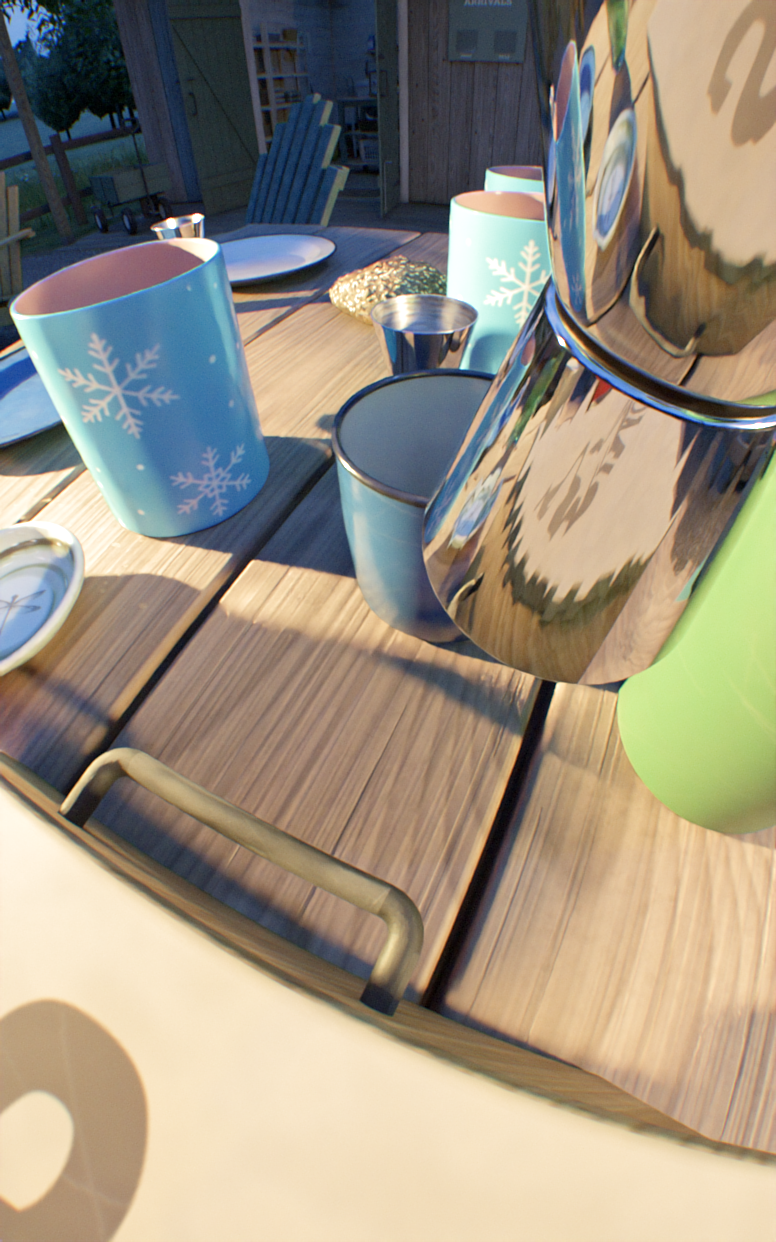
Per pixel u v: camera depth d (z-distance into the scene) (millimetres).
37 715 191
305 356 368
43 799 119
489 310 257
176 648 219
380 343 211
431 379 193
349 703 194
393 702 194
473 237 233
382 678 200
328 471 280
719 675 119
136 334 167
